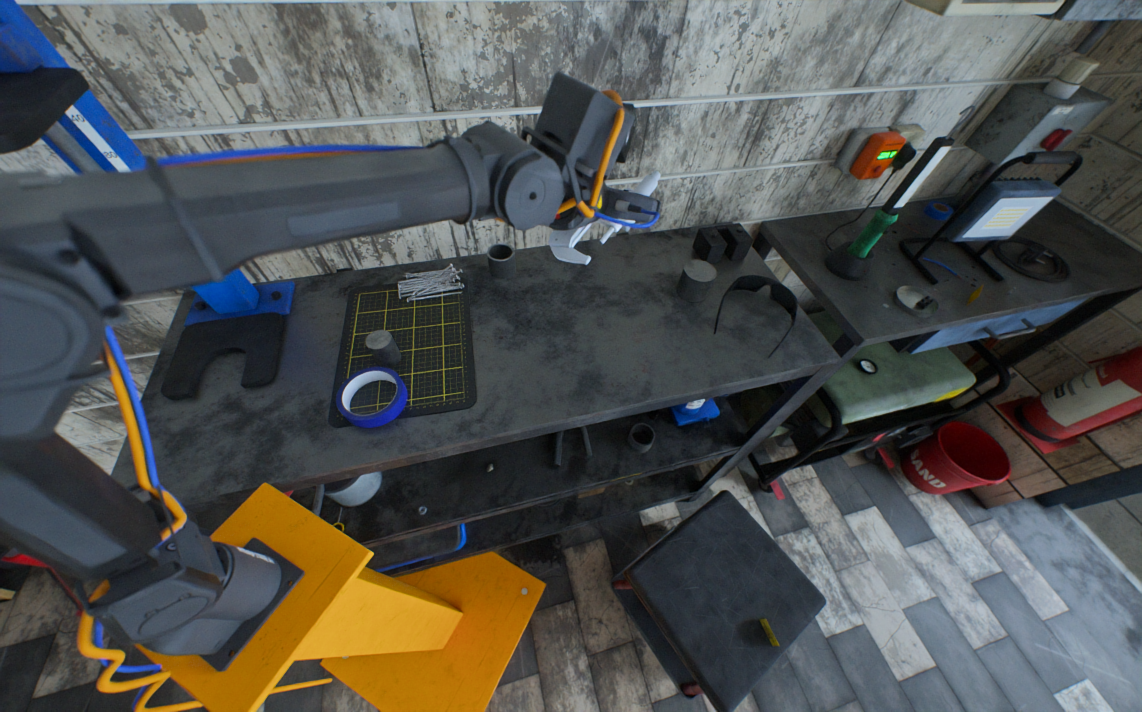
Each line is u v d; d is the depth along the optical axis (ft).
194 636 1.186
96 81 1.631
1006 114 2.907
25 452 0.624
